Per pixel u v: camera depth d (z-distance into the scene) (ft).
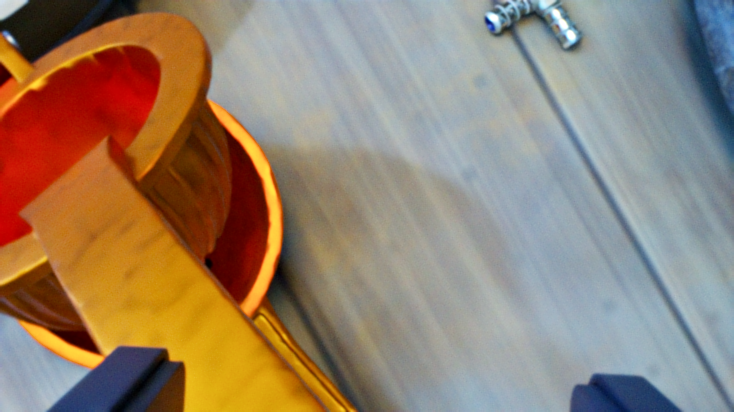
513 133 1.068
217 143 0.675
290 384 0.325
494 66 1.074
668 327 1.064
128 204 0.465
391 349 1.023
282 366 0.332
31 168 0.768
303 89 1.044
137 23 0.722
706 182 1.090
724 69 1.009
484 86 1.070
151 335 0.378
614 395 0.286
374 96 1.053
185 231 0.629
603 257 1.064
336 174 1.037
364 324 1.022
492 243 1.050
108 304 0.409
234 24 1.043
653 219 1.076
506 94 1.072
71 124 0.774
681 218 1.081
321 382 0.909
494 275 1.046
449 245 1.044
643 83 1.094
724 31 0.988
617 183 1.076
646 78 1.095
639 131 1.087
